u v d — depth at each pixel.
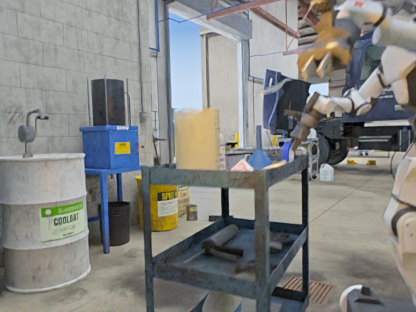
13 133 2.627
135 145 3.049
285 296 1.695
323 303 1.890
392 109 6.889
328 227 3.398
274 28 14.990
